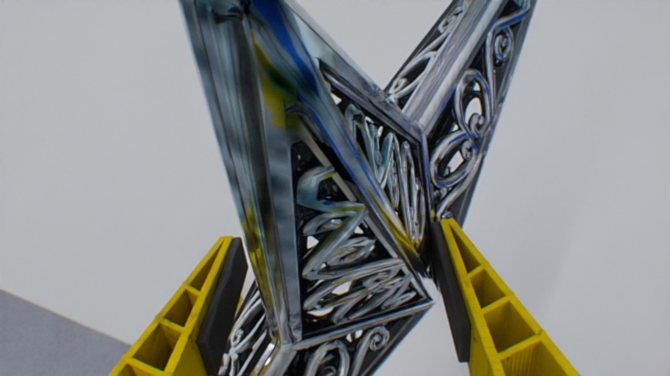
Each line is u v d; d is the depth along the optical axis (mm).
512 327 80
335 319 89
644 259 323
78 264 389
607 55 356
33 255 398
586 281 326
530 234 338
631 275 322
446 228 103
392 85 119
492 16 101
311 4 405
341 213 52
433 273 112
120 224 391
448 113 136
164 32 423
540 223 339
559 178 343
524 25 111
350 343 124
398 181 71
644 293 318
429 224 105
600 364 314
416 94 99
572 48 362
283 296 64
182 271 374
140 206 391
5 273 398
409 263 78
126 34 429
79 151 411
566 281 328
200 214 381
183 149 396
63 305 384
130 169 400
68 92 426
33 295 390
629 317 317
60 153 414
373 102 51
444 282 93
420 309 113
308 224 52
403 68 120
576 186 340
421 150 96
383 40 388
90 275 385
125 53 425
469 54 100
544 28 369
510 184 348
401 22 389
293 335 82
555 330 323
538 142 351
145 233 385
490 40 104
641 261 323
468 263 97
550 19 369
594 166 341
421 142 95
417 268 83
